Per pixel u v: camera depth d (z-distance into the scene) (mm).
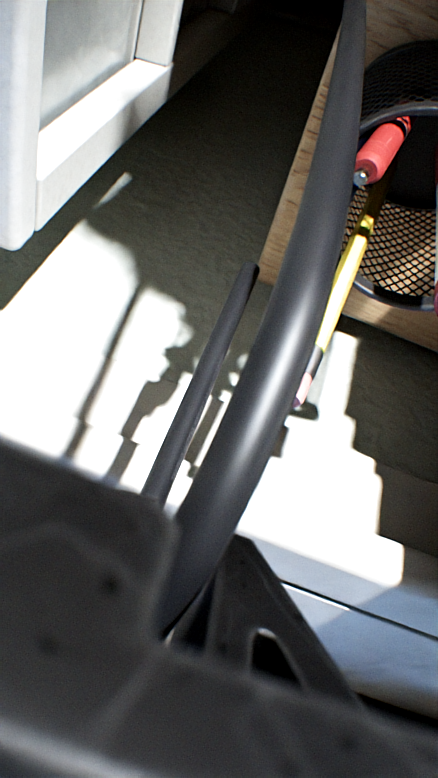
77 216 405
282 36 754
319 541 247
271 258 355
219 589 69
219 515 68
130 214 418
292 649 65
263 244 426
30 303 346
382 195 255
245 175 484
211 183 465
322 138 98
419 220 308
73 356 310
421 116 267
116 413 293
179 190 450
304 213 82
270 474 289
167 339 349
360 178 163
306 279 74
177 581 70
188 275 388
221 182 469
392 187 297
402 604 252
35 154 237
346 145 95
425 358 386
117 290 366
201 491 69
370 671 308
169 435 170
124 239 399
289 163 514
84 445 253
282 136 546
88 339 337
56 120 286
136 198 432
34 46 198
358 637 284
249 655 62
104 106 304
